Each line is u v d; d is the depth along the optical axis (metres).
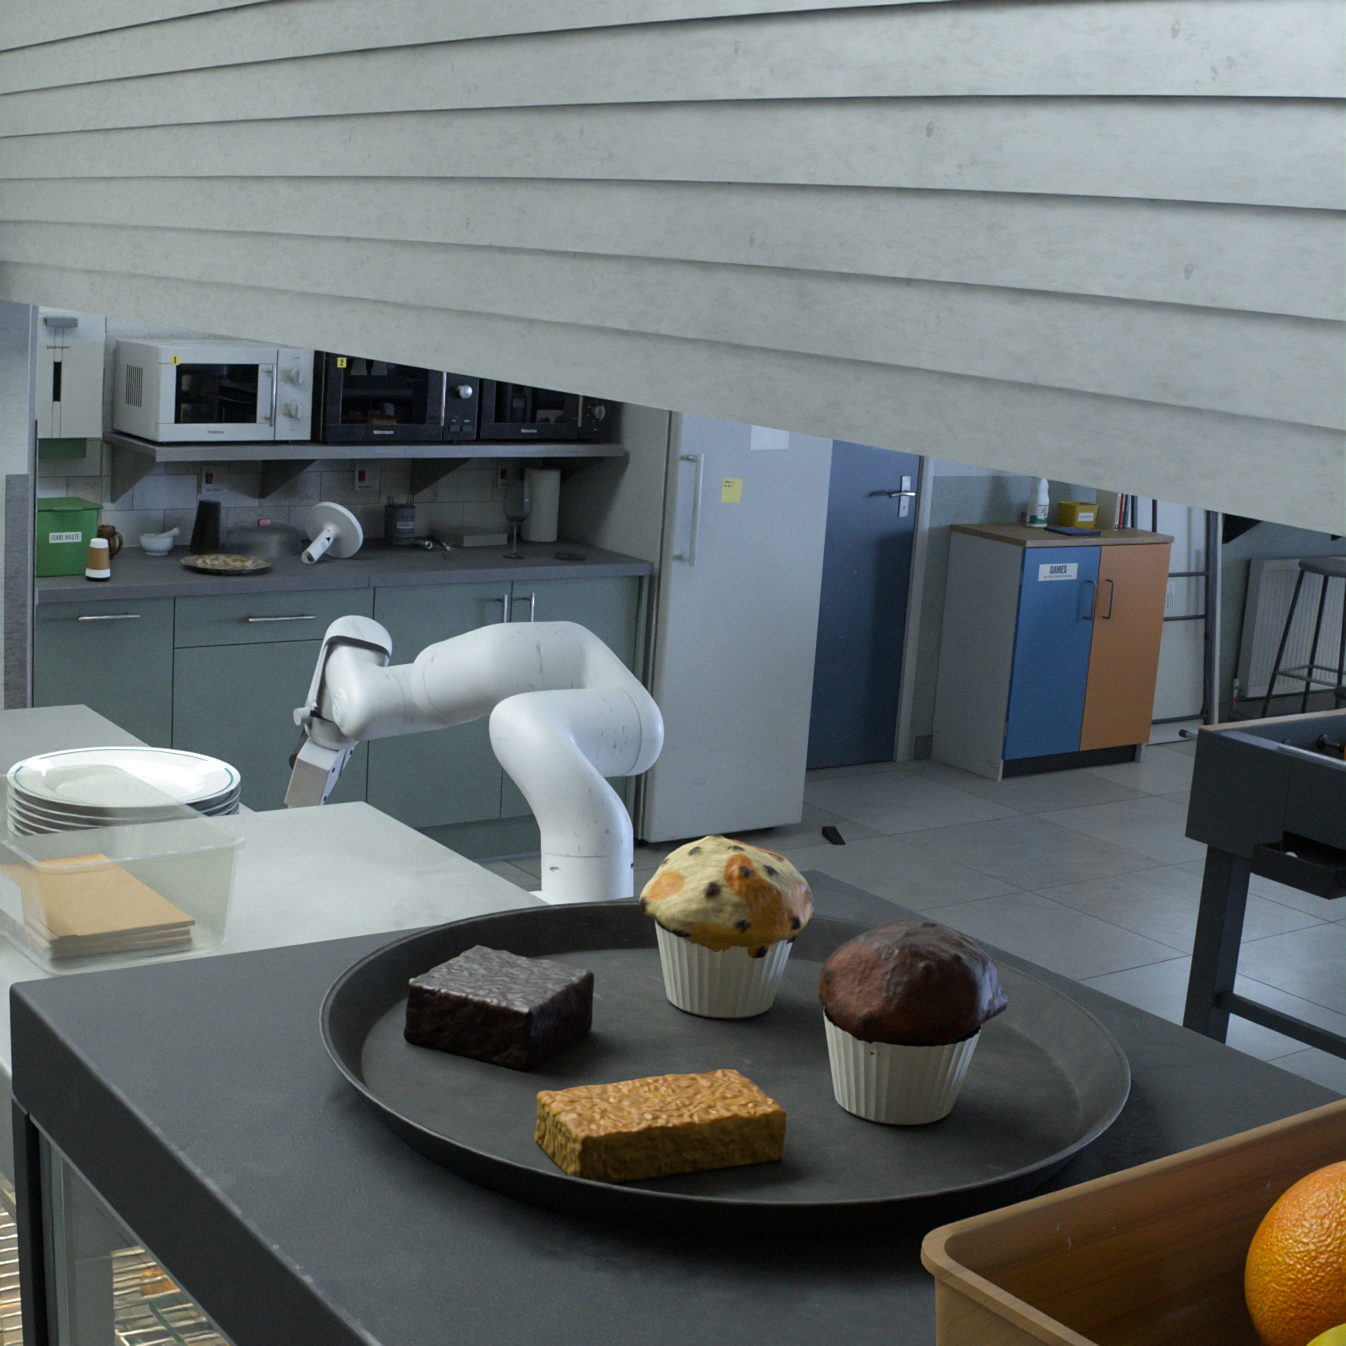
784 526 6.530
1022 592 7.571
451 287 1.601
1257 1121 0.842
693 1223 0.707
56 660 5.325
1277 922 6.223
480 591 6.034
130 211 2.115
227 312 1.968
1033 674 7.694
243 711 5.673
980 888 6.390
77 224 2.272
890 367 1.215
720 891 0.891
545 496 6.553
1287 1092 0.875
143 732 5.512
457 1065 0.841
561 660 2.036
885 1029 0.787
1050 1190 0.769
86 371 5.649
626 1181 0.744
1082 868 6.674
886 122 1.162
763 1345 0.644
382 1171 0.748
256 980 0.928
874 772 7.745
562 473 6.642
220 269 1.955
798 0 1.188
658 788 6.459
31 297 2.440
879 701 7.824
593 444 6.364
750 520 6.447
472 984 0.856
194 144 1.949
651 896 0.912
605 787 1.902
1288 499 0.989
